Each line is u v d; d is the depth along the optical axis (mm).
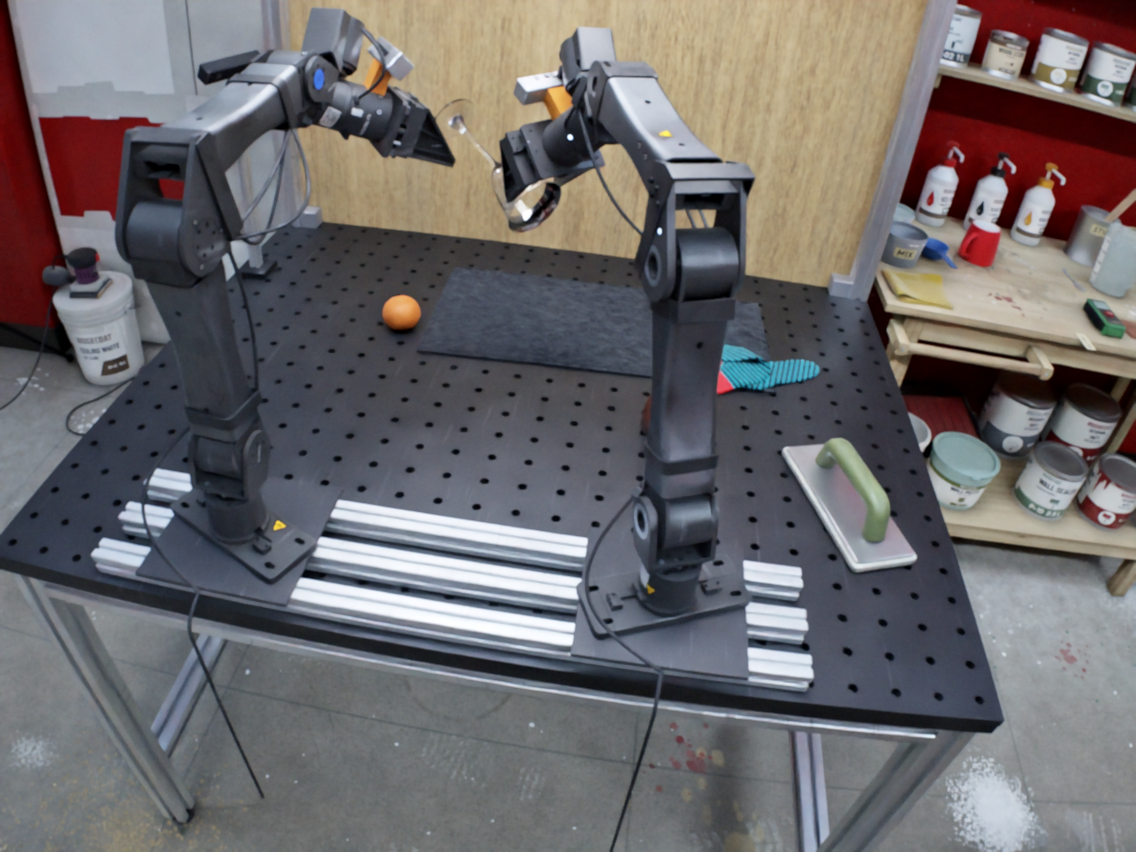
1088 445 2098
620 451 1125
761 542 1005
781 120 1401
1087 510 1979
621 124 747
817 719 855
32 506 929
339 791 1468
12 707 1492
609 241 1598
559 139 919
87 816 1340
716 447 1151
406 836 1412
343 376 1209
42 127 2121
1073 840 1461
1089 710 1732
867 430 1217
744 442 1166
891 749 1638
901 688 839
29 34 1935
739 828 1479
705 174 642
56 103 2069
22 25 1918
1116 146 1834
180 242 624
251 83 722
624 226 1574
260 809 1415
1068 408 2104
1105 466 1932
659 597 830
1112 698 1761
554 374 1261
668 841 1450
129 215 636
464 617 842
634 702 873
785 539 1013
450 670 886
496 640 838
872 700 825
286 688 1638
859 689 835
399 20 1364
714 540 812
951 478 1928
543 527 994
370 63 1420
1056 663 1845
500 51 1384
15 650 1604
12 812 1309
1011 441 2142
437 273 1497
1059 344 1594
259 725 1559
